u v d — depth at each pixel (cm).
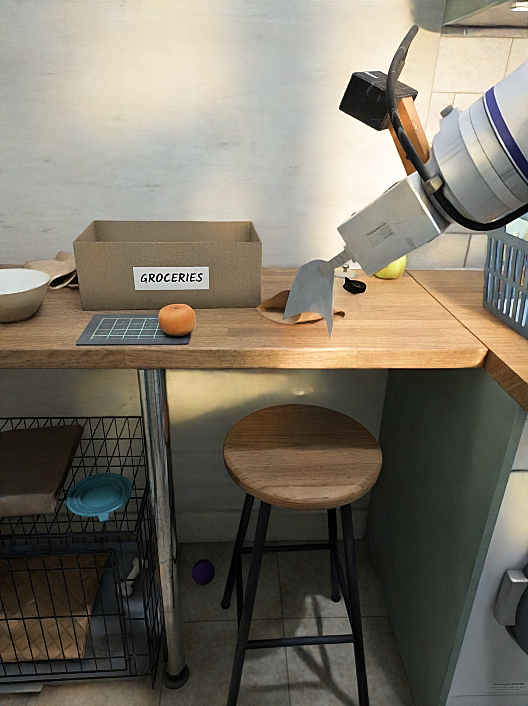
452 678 102.8
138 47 103.4
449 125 43.2
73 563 147.4
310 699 119.7
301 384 139.7
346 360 82.8
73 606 134.8
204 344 82.1
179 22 101.9
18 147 110.3
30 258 120.8
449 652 100.1
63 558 149.3
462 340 86.1
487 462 84.2
